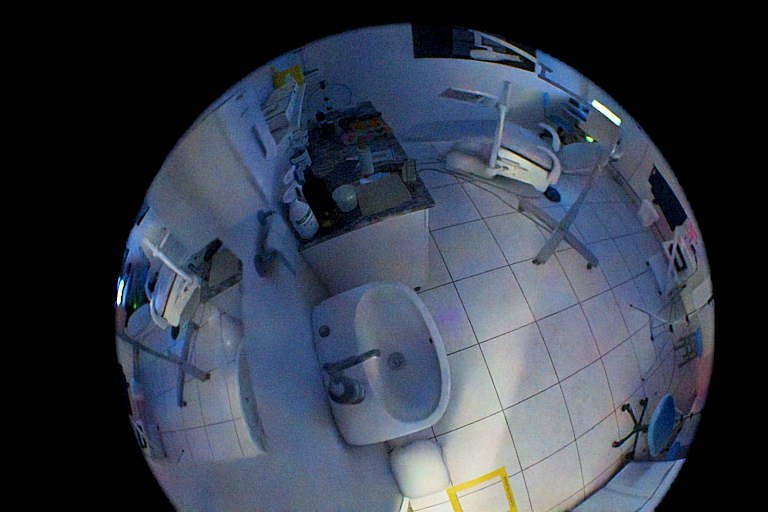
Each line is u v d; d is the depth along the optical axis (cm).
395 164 98.3
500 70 141.6
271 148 43.1
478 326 167.4
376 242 107.6
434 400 86.8
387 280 90.4
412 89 168.8
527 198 199.1
